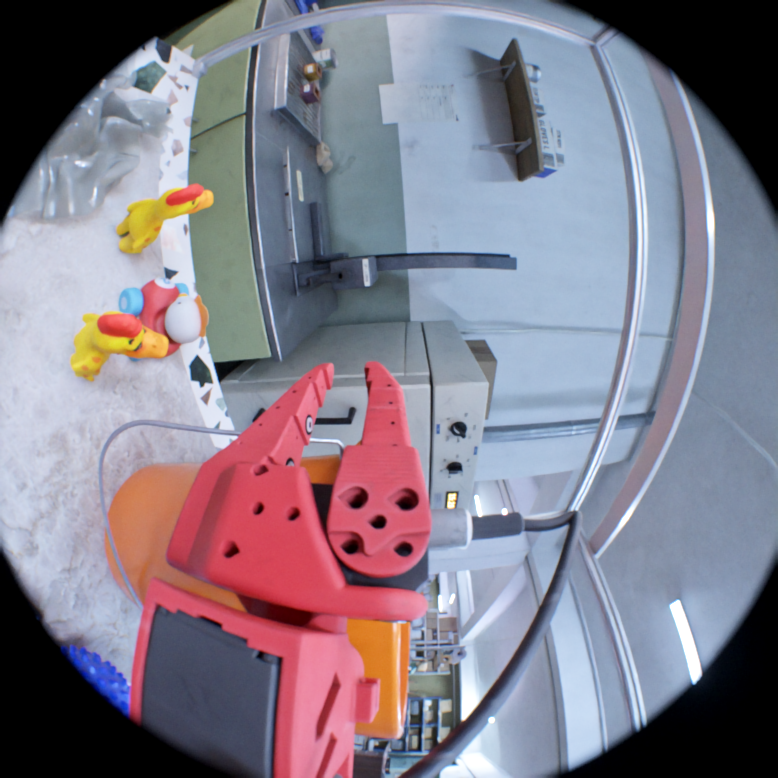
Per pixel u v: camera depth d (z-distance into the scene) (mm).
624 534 1297
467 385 589
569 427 1097
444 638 5159
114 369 172
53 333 96
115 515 135
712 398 699
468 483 734
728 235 402
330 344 886
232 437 383
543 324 1052
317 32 358
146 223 140
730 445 550
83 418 132
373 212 892
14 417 55
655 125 431
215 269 486
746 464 424
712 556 478
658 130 441
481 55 479
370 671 69
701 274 136
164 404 245
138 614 126
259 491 52
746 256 333
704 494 674
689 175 97
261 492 52
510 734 1381
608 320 1005
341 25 400
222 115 306
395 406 93
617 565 1269
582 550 342
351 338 926
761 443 348
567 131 621
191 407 293
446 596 9793
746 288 389
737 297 460
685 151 83
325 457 196
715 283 587
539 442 1350
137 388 204
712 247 113
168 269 236
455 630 5361
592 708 588
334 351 822
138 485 162
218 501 52
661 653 454
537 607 1775
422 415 632
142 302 183
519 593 2932
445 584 10357
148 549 116
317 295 825
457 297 1032
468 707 3015
